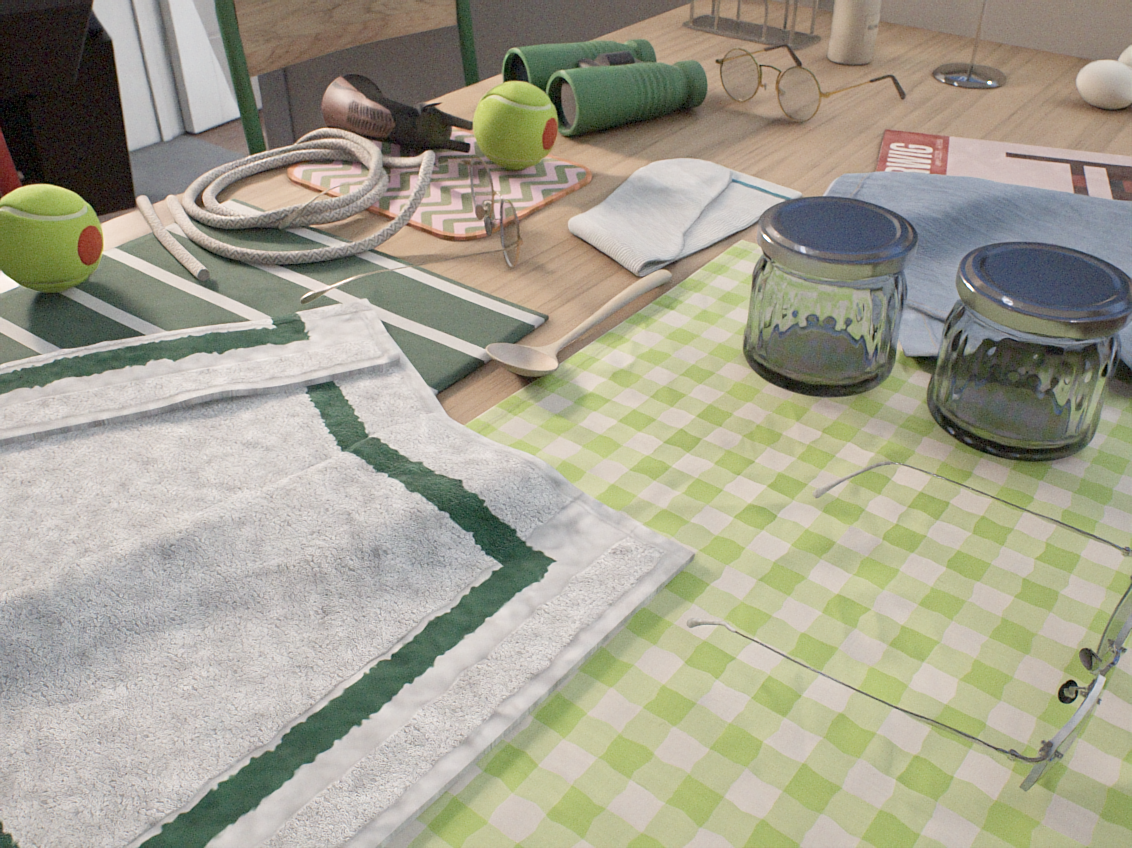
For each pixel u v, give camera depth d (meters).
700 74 0.965
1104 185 0.842
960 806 0.389
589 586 0.474
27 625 0.437
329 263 0.731
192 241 0.756
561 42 1.615
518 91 0.824
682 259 0.745
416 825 0.381
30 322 0.664
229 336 0.627
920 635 0.457
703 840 0.377
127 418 0.572
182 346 0.617
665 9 1.480
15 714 0.414
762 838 0.378
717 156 0.900
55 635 0.436
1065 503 0.529
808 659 0.445
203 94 2.975
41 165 2.110
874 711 0.424
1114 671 0.441
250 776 0.392
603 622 0.456
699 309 0.686
